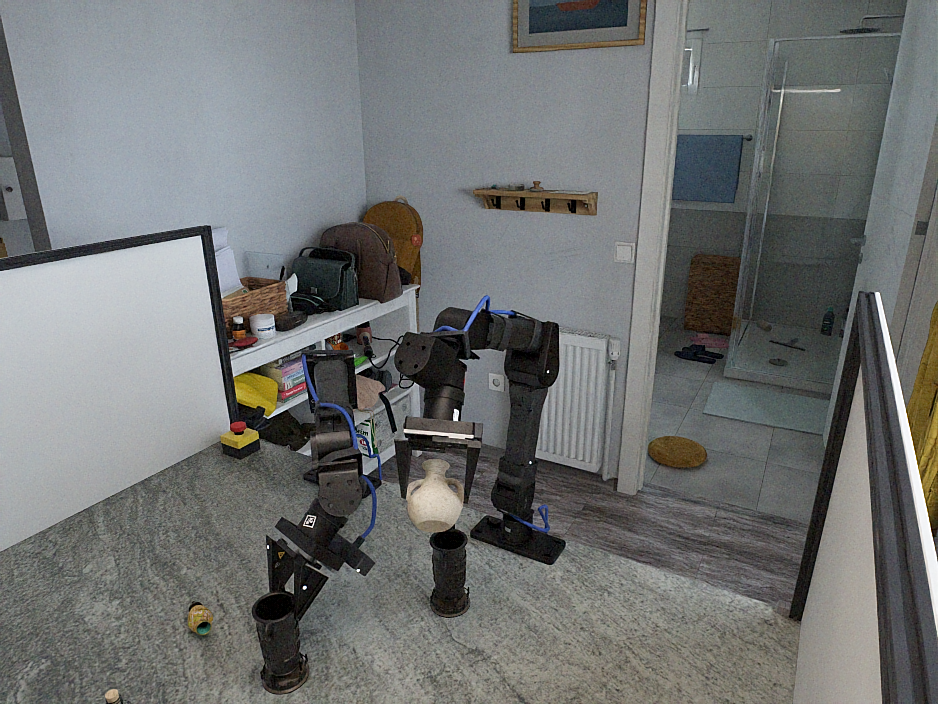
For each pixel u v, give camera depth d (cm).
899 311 209.4
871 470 43.3
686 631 102.3
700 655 97.5
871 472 43.1
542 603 108.9
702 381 386.6
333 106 261.1
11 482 122.0
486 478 281.0
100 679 93.3
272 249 244.7
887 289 222.7
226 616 106.1
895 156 235.8
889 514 36.1
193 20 198.6
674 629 102.8
